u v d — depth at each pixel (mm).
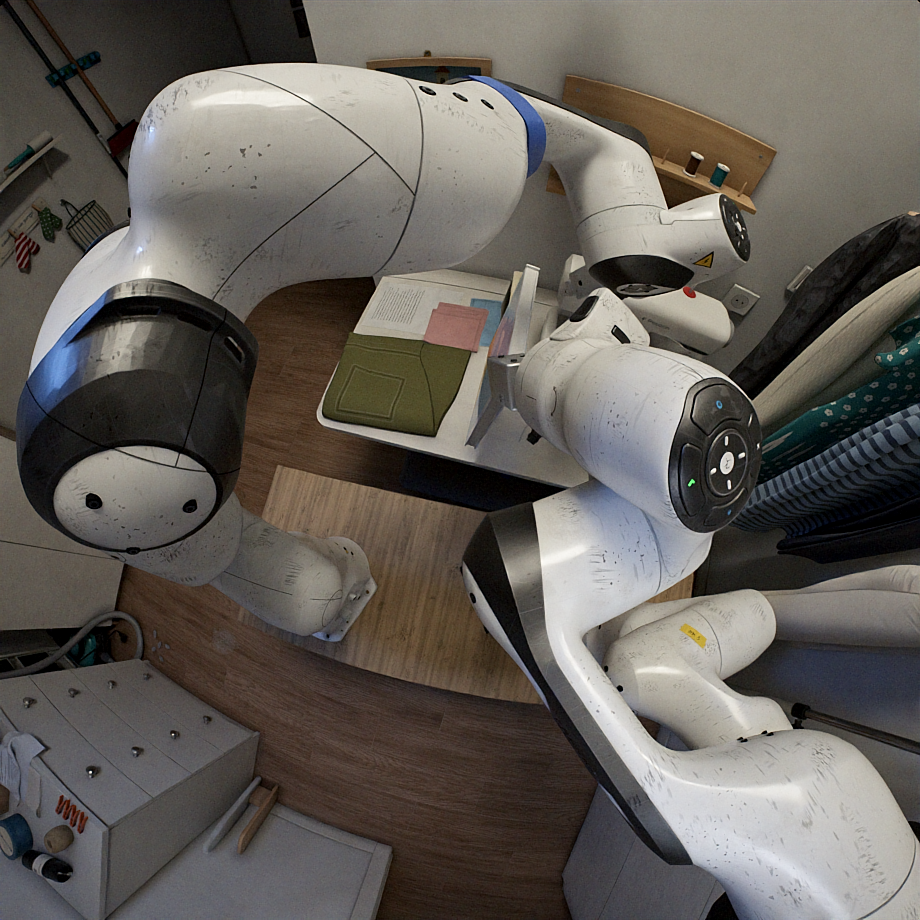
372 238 124
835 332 358
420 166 107
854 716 400
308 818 1022
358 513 743
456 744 1186
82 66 480
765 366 587
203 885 479
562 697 155
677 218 226
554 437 241
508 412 804
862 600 231
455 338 862
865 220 329
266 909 494
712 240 226
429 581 700
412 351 832
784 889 52
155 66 750
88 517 76
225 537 258
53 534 886
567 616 180
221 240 92
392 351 832
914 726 259
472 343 854
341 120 82
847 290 351
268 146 75
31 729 424
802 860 55
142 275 79
